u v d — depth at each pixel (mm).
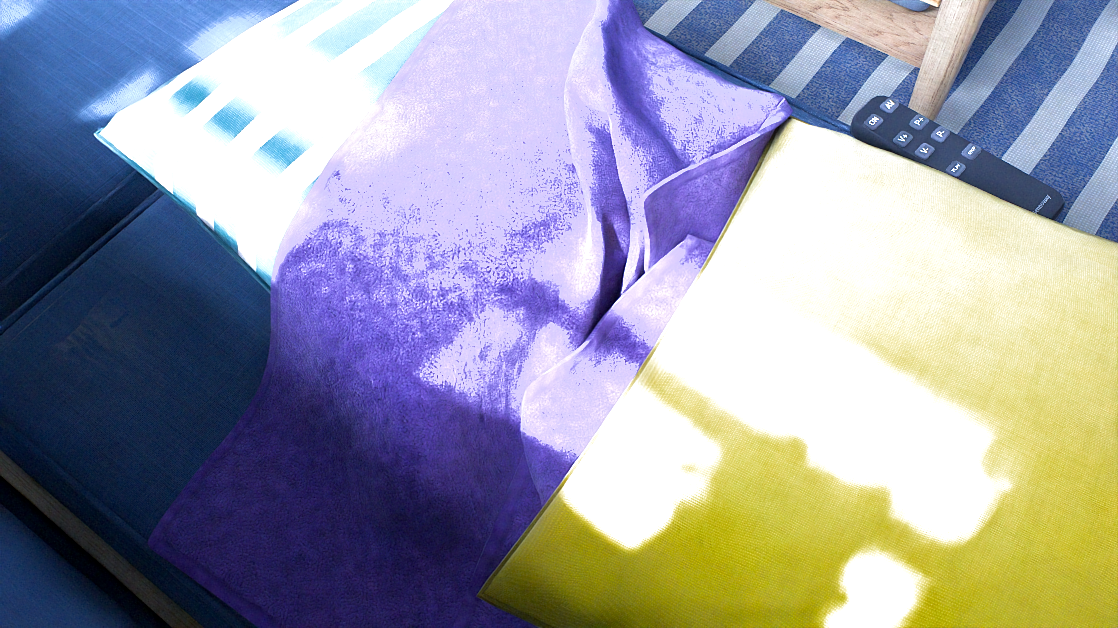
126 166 888
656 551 570
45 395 761
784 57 1536
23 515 898
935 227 668
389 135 729
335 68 765
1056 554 541
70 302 802
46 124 896
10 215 847
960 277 643
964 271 646
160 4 970
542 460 686
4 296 828
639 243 723
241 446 725
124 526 716
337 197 706
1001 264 650
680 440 600
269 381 735
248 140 741
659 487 586
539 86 749
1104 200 1375
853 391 603
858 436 587
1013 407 585
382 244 690
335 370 685
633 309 737
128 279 810
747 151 740
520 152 715
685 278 738
